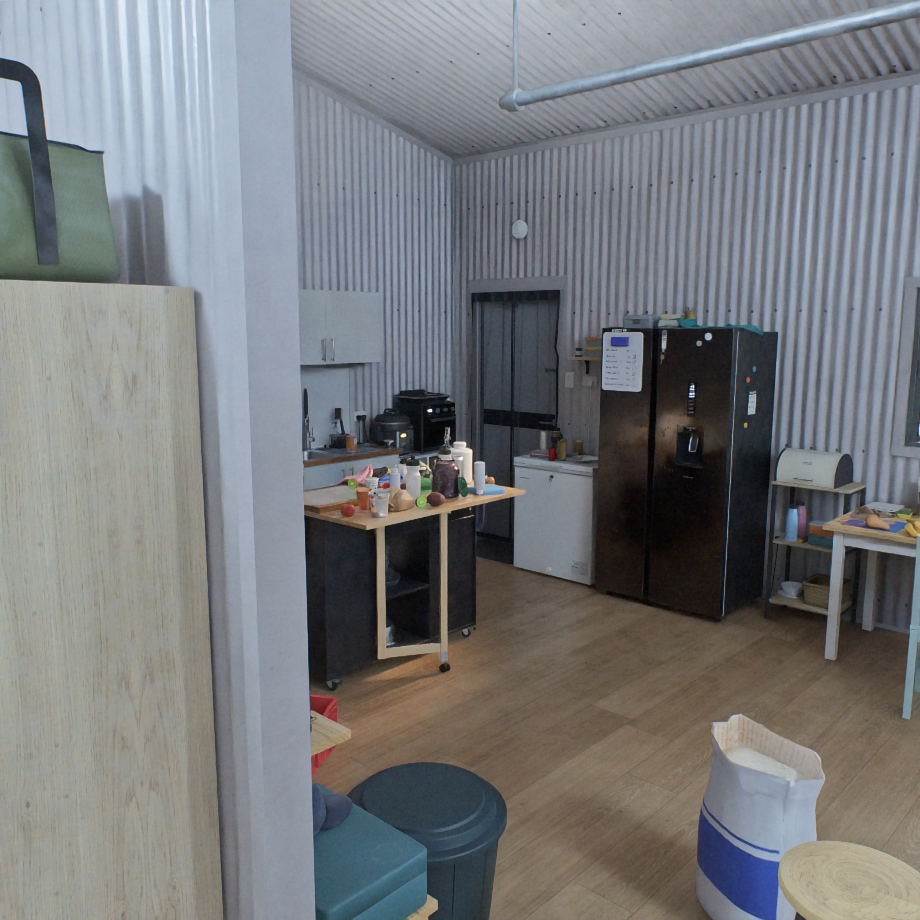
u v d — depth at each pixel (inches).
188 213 56.50
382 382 259.81
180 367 56.64
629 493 210.32
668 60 53.96
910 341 186.52
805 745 142.04
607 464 213.78
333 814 79.40
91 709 54.66
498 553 260.76
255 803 59.10
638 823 119.61
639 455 207.12
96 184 55.03
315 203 234.37
